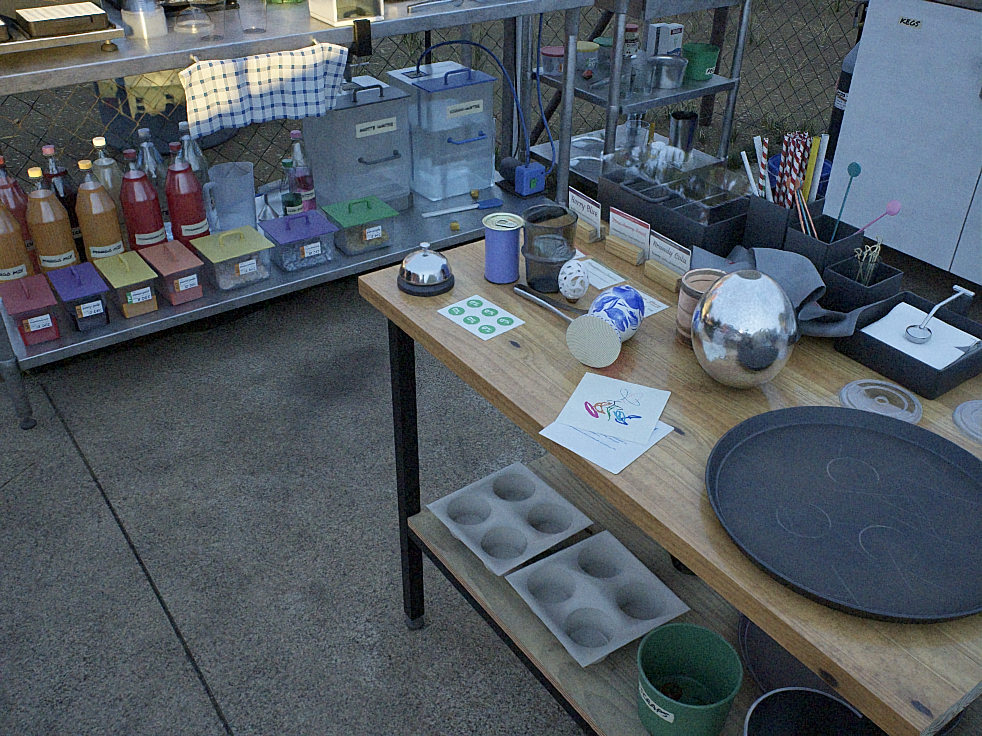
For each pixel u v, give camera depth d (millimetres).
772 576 891
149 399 2432
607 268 1438
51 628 1794
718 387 1171
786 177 1375
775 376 1194
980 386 1182
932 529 951
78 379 2505
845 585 885
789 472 1024
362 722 1630
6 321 2365
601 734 1285
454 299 1351
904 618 834
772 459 1043
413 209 2986
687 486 1011
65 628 1794
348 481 2169
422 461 2235
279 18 2349
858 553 921
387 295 1358
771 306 1082
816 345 1259
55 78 1960
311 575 1919
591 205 1495
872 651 826
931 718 769
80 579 1901
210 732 1609
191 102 2104
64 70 1963
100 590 1877
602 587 1443
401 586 1898
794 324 1104
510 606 1465
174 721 1626
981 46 2530
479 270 1428
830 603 854
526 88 3411
